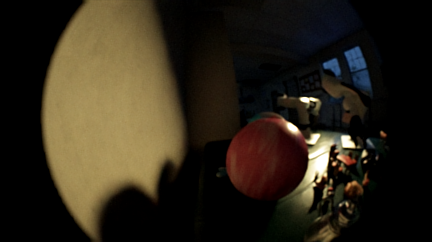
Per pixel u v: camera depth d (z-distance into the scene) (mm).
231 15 1373
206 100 1293
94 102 131
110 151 177
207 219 207
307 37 1536
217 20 1274
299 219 118
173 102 838
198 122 1292
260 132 241
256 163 201
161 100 604
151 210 255
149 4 243
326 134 653
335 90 341
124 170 215
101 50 115
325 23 698
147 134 414
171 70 794
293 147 186
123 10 113
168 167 568
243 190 220
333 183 157
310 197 174
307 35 1457
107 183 123
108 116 189
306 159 179
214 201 292
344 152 266
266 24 1536
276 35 1871
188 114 1281
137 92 352
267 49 2486
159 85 576
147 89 436
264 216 184
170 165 605
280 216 162
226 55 1299
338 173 180
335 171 188
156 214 270
